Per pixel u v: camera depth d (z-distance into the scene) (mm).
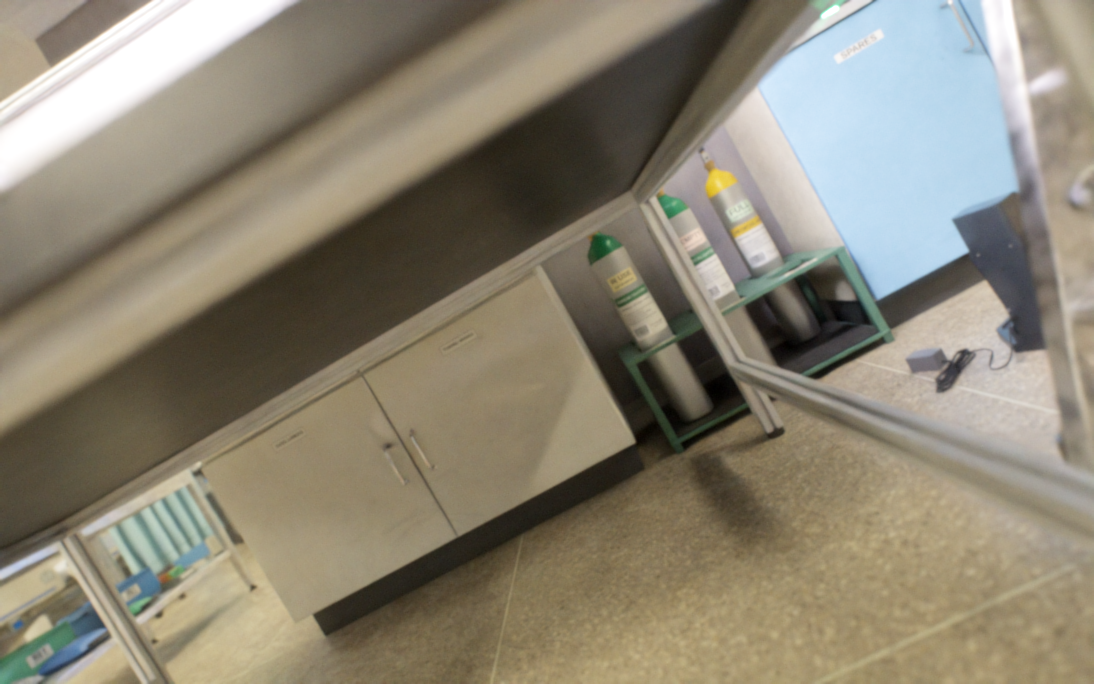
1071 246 674
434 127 286
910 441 726
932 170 1696
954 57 1665
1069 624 650
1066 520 524
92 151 259
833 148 1713
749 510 1248
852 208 1723
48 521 1458
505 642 1278
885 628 777
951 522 894
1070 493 511
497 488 1785
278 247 324
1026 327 1220
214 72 251
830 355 1739
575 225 1502
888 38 1674
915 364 1424
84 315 304
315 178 292
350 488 1824
